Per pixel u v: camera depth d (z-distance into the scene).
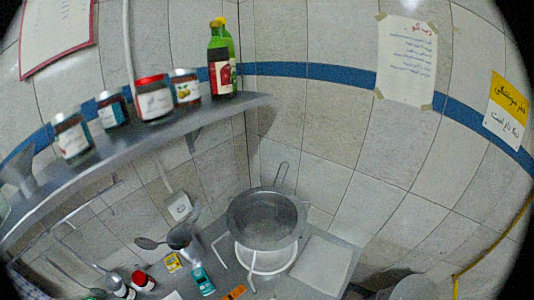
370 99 0.331
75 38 0.120
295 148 0.573
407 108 0.269
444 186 0.236
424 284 0.237
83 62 0.171
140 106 0.230
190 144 0.505
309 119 0.482
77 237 0.219
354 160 0.432
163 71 0.354
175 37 0.335
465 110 0.143
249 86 0.582
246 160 0.783
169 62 0.357
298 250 0.577
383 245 0.448
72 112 0.127
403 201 0.351
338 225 0.578
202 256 0.550
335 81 0.374
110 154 0.172
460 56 0.104
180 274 0.472
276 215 0.489
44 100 0.110
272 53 0.455
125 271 0.371
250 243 0.338
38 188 0.082
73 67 0.154
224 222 0.717
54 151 0.162
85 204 0.222
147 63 0.310
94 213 0.279
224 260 0.548
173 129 0.237
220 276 0.486
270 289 0.441
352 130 0.401
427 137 0.251
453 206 0.214
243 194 0.479
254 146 0.717
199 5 0.333
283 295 0.417
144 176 0.405
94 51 0.183
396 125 0.307
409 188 0.329
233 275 0.493
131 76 0.278
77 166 0.144
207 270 0.504
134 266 0.407
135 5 0.202
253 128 0.671
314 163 0.541
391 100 0.292
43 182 0.097
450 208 0.223
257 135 0.677
